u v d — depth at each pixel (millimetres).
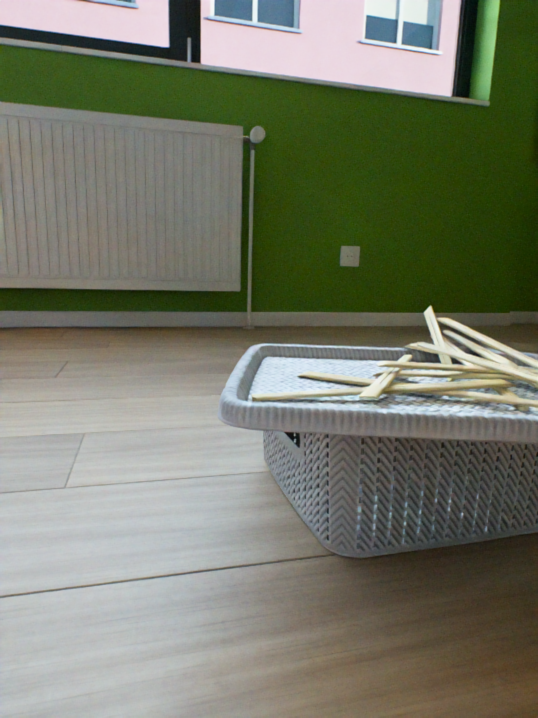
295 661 321
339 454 410
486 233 2186
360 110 1935
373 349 598
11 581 391
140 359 1274
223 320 1958
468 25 2118
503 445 445
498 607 378
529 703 295
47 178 1629
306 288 2030
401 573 417
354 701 293
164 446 684
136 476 587
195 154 1728
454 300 2215
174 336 1676
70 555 428
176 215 1753
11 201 1613
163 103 1756
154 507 515
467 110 2046
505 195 2171
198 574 407
